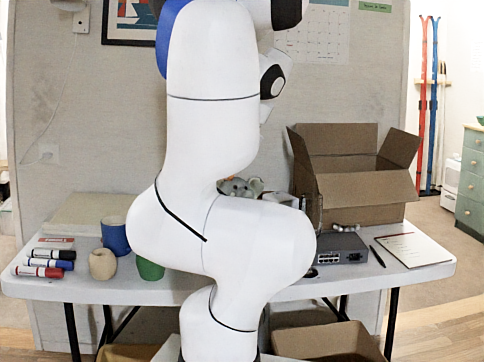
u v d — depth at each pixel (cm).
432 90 382.2
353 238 108.1
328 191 118.2
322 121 154.9
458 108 369.4
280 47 148.9
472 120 347.1
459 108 367.8
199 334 44.9
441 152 384.2
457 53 373.8
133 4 135.5
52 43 131.1
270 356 66.3
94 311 138.3
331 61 153.6
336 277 94.0
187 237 44.5
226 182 113.1
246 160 44.8
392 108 161.3
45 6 129.7
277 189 152.4
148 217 45.8
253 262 43.1
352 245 103.5
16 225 129.2
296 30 149.9
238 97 42.5
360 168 152.2
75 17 130.4
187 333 46.0
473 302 188.1
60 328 135.1
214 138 42.0
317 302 159.1
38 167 131.8
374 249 108.5
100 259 82.2
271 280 43.6
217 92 41.4
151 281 86.1
